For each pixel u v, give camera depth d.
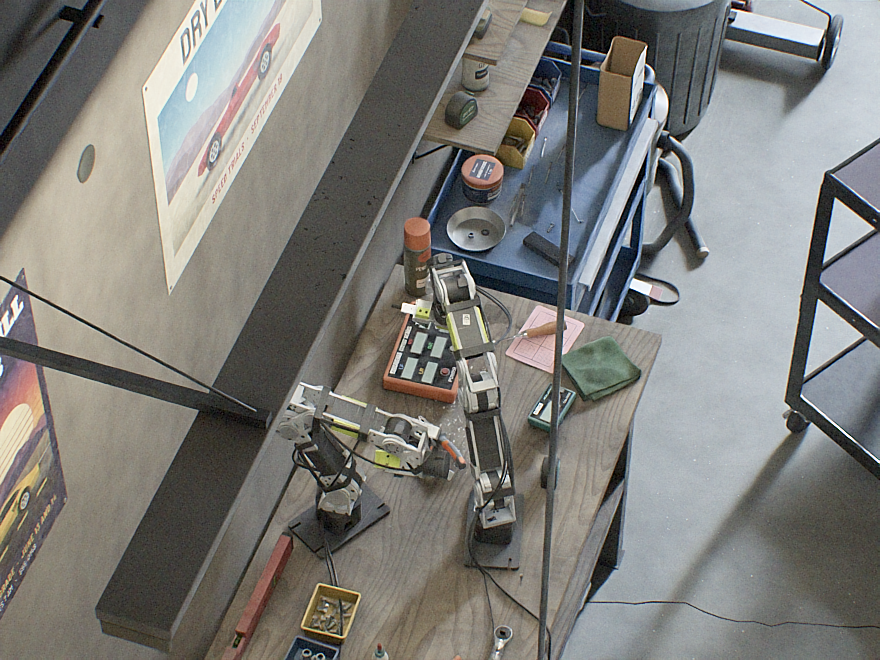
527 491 5.810
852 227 7.553
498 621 5.579
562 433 5.920
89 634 4.761
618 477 6.448
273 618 5.584
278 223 5.251
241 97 4.796
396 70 4.000
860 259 6.571
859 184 6.217
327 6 5.189
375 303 6.233
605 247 6.408
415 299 6.190
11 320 3.979
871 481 6.940
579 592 6.219
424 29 4.061
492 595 5.624
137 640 3.362
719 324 7.306
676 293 7.383
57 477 4.365
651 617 6.650
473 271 6.332
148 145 4.376
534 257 6.368
